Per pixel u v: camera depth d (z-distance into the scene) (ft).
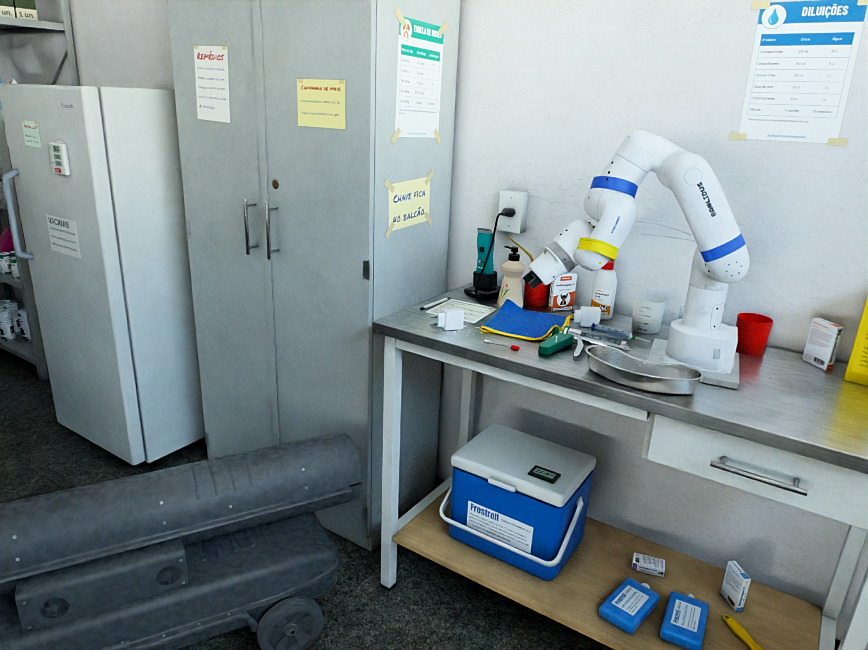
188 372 8.115
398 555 6.730
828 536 5.376
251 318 6.743
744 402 4.122
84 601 4.623
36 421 9.032
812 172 4.749
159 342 7.652
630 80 5.296
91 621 4.625
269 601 5.289
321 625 5.480
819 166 4.714
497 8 5.765
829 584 5.475
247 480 5.312
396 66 5.318
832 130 4.605
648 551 5.969
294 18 5.364
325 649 5.532
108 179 6.679
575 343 4.946
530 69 5.746
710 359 4.429
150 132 6.948
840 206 4.707
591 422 6.358
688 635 4.880
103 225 6.741
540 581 5.530
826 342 4.683
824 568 5.464
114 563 4.738
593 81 5.466
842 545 5.331
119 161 6.729
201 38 6.049
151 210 7.172
